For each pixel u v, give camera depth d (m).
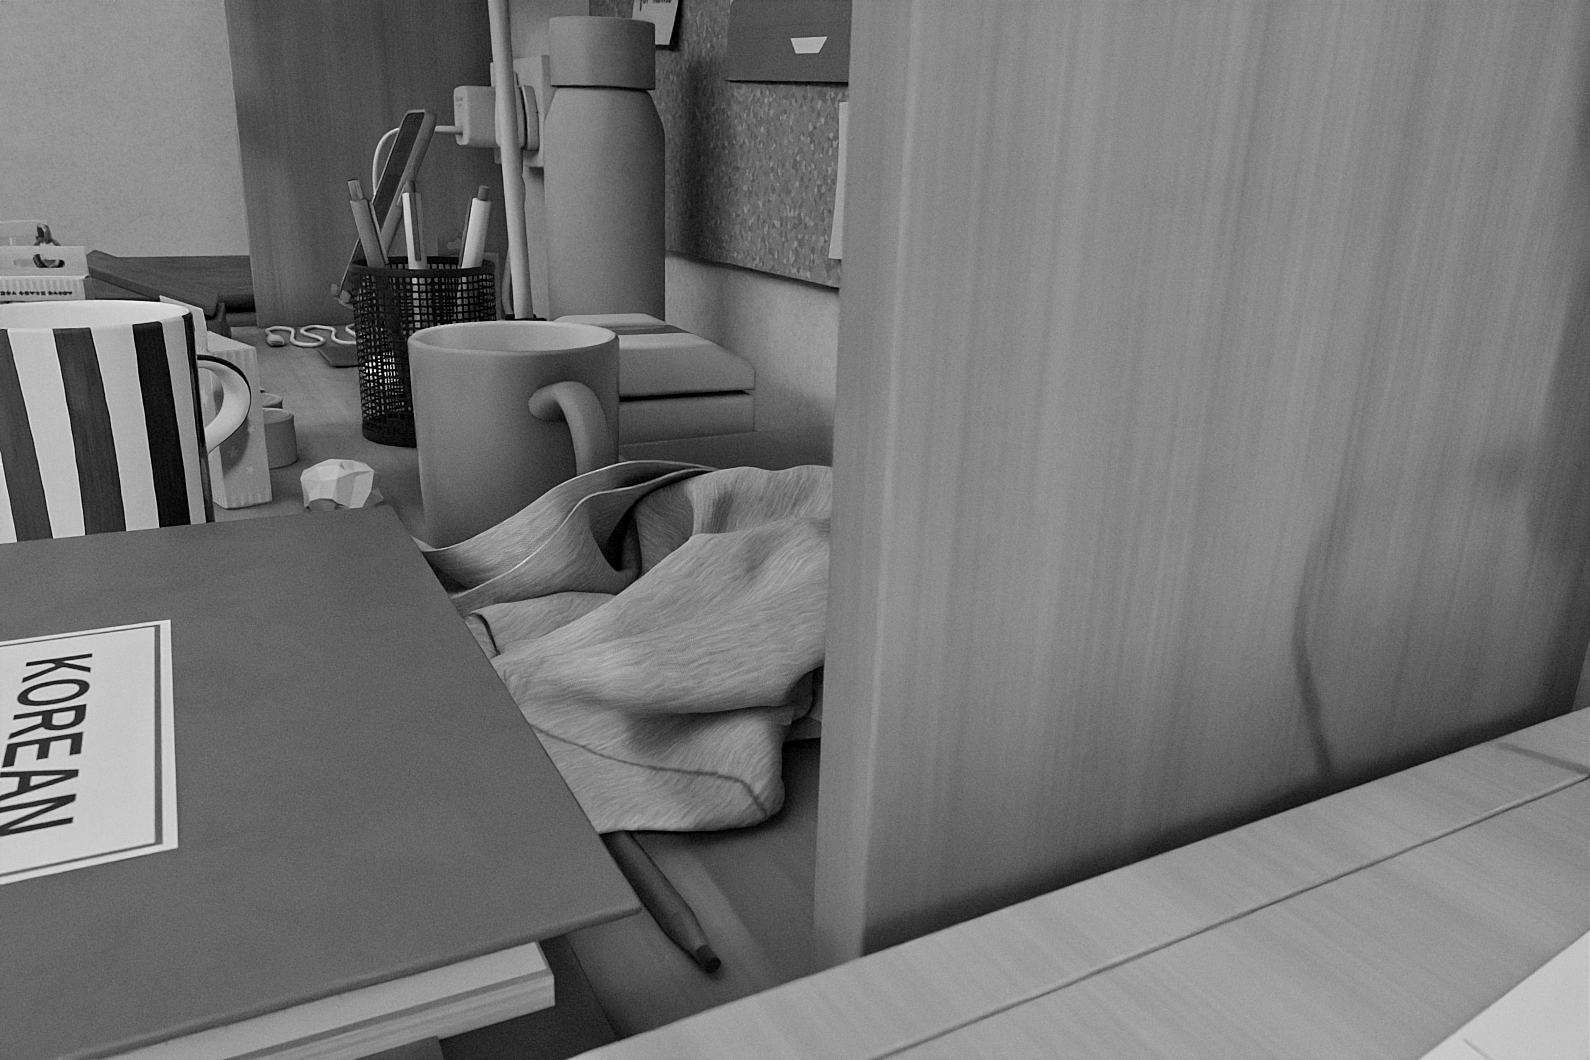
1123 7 0.187
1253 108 0.206
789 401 0.721
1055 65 0.183
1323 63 0.211
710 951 0.255
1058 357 0.201
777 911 0.277
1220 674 0.247
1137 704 0.237
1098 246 0.198
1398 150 0.227
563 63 0.674
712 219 0.739
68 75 1.744
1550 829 0.208
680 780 0.320
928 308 0.185
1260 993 0.165
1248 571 0.242
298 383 0.839
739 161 0.698
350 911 0.203
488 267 0.677
